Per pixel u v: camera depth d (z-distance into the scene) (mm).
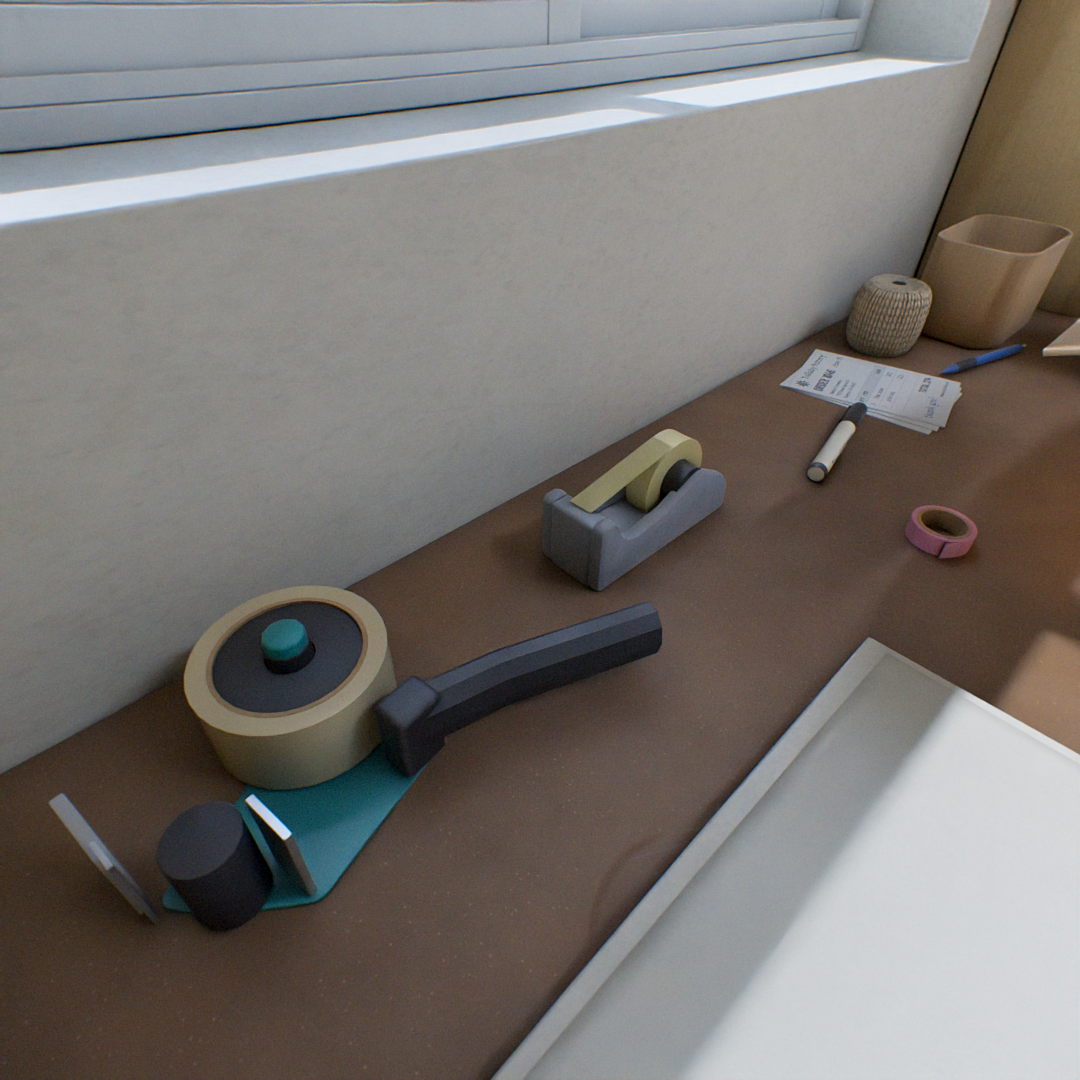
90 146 366
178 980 288
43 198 289
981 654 431
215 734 327
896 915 300
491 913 309
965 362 727
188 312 320
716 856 318
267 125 424
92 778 358
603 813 346
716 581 478
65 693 370
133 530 352
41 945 298
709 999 274
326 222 345
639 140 468
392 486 462
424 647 428
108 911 309
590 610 455
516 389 501
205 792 352
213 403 349
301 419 388
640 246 522
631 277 532
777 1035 266
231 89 397
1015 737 370
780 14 740
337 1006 282
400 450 451
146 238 295
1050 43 761
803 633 442
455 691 347
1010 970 285
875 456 604
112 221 284
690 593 468
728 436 627
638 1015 270
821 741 366
